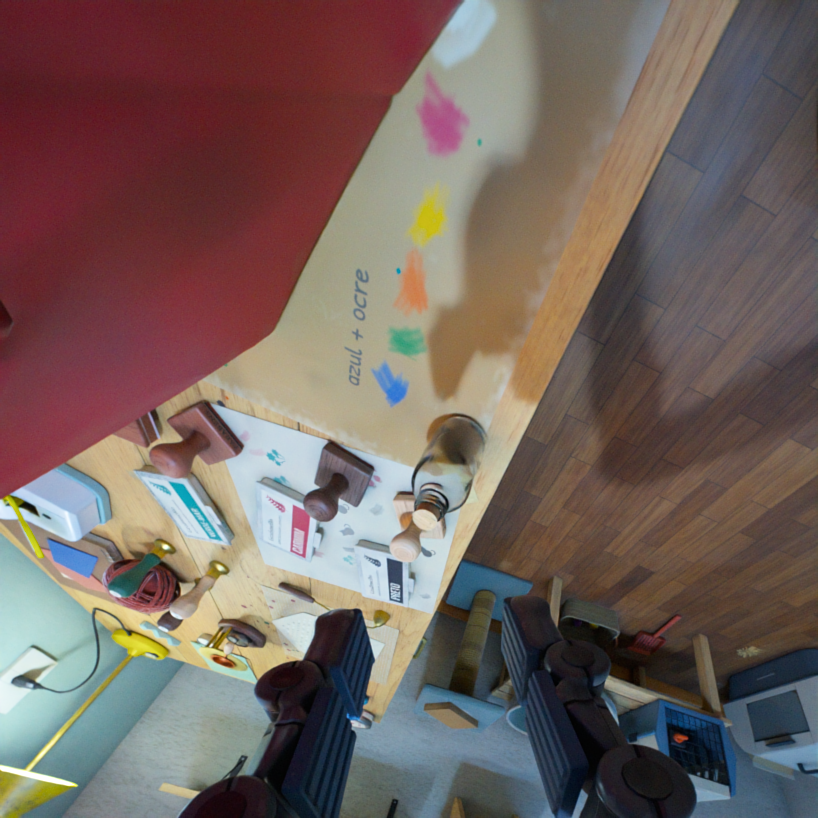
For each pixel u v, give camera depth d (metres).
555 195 0.165
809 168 0.545
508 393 0.237
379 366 0.241
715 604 1.312
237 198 0.115
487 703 1.121
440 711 1.152
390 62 0.126
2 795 0.523
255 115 0.096
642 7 0.126
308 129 0.119
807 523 0.991
